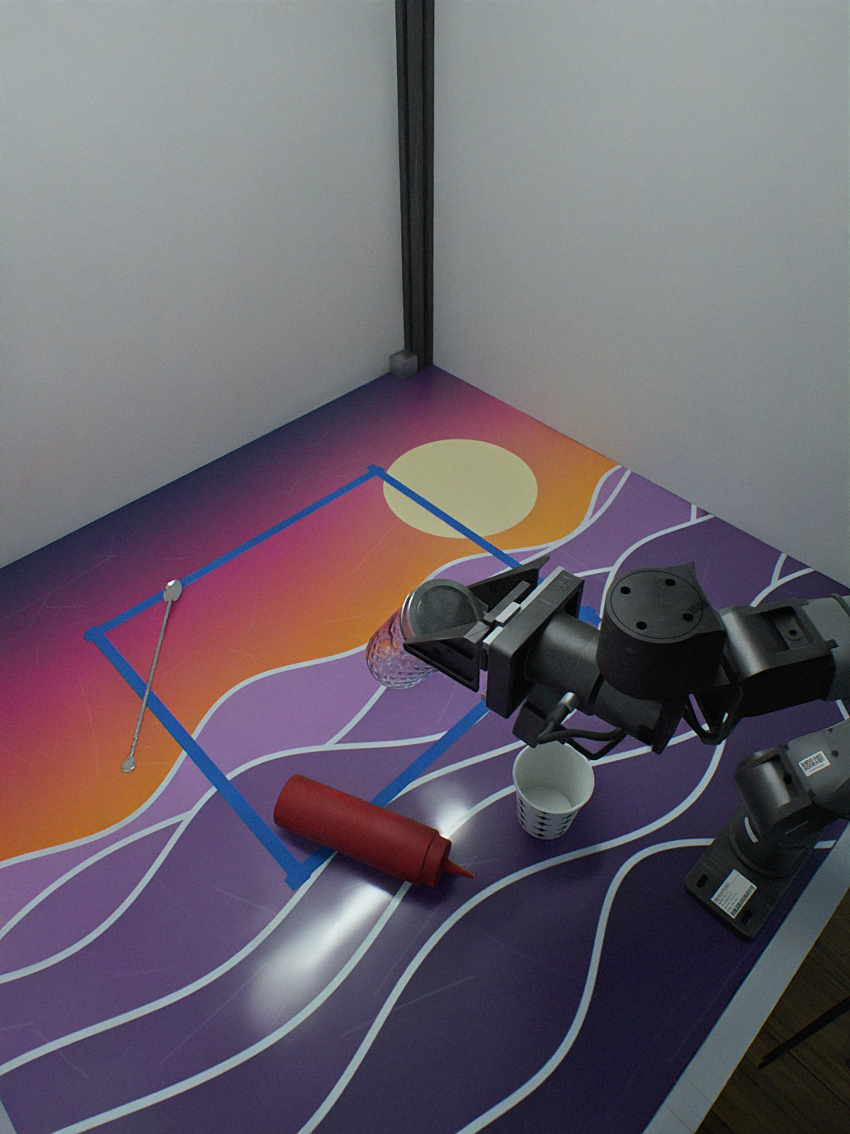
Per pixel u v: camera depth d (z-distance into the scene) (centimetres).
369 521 111.9
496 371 131.2
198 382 112.5
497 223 114.4
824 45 73.4
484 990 67.6
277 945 70.4
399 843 71.8
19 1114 61.3
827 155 78.0
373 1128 60.6
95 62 81.7
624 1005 66.7
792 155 80.3
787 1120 127.6
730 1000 67.5
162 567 105.3
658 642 43.0
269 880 74.7
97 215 90.0
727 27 78.7
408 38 104.1
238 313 111.1
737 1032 65.5
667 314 101.0
